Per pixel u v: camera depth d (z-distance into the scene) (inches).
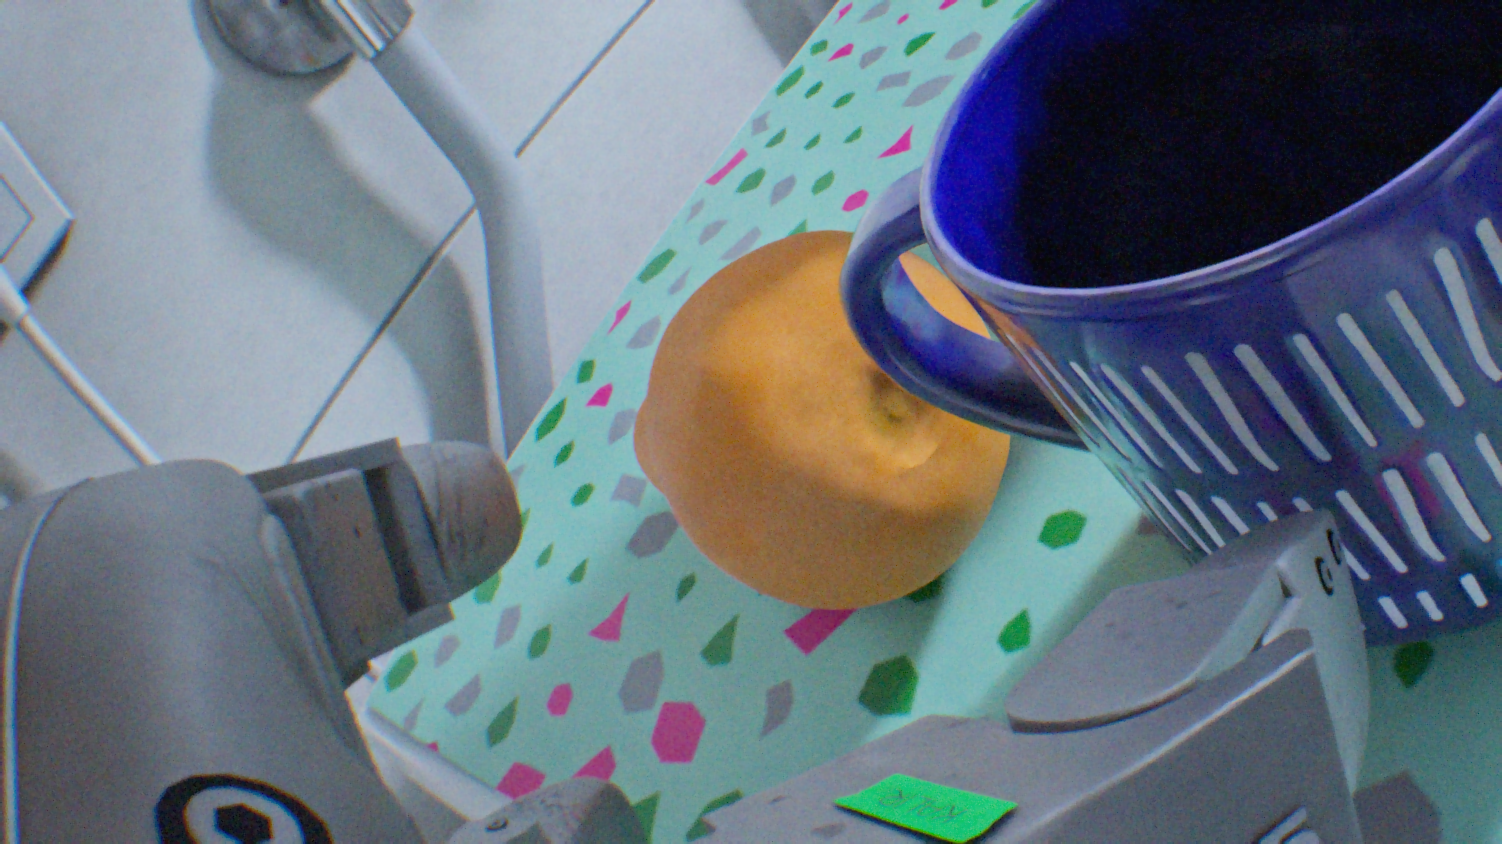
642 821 8.01
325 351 13.95
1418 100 7.41
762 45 21.51
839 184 14.41
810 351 7.34
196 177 12.48
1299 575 3.63
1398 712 5.92
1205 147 7.61
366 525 4.49
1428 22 6.90
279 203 13.58
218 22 12.73
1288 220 8.06
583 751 8.97
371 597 4.26
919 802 2.34
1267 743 2.56
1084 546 8.08
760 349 7.27
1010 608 7.98
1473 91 7.11
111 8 11.37
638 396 13.18
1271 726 2.58
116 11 11.44
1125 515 8.10
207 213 12.59
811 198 14.55
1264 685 2.59
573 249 17.73
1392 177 7.89
